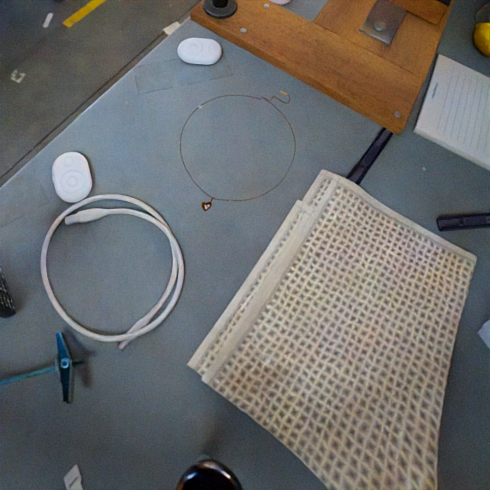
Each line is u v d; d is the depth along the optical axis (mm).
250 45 559
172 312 348
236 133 484
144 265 380
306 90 524
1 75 1682
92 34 1841
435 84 513
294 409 280
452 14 619
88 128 490
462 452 267
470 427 275
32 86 1644
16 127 1509
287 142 473
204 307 351
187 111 506
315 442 265
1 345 321
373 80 510
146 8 1953
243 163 457
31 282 364
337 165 450
